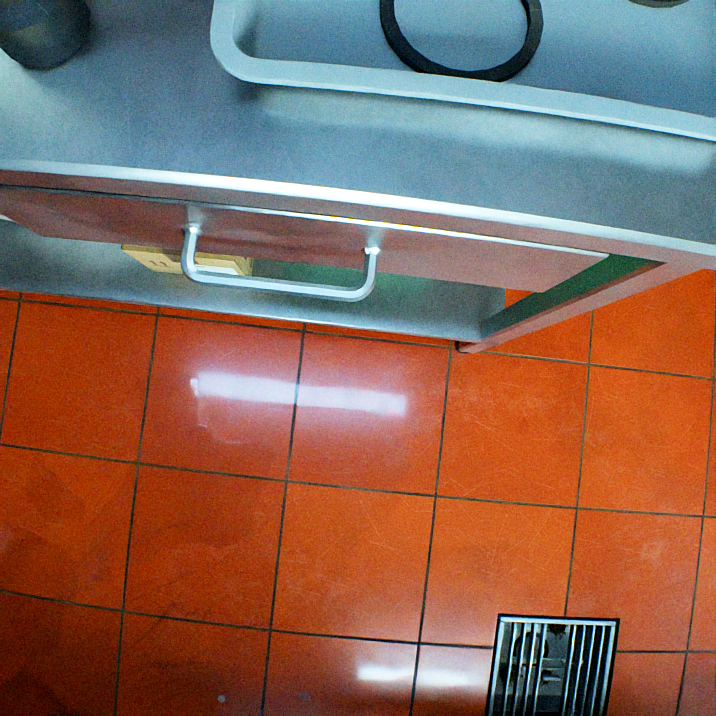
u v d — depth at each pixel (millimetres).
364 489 1120
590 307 563
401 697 1087
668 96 298
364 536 1112
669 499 1150
